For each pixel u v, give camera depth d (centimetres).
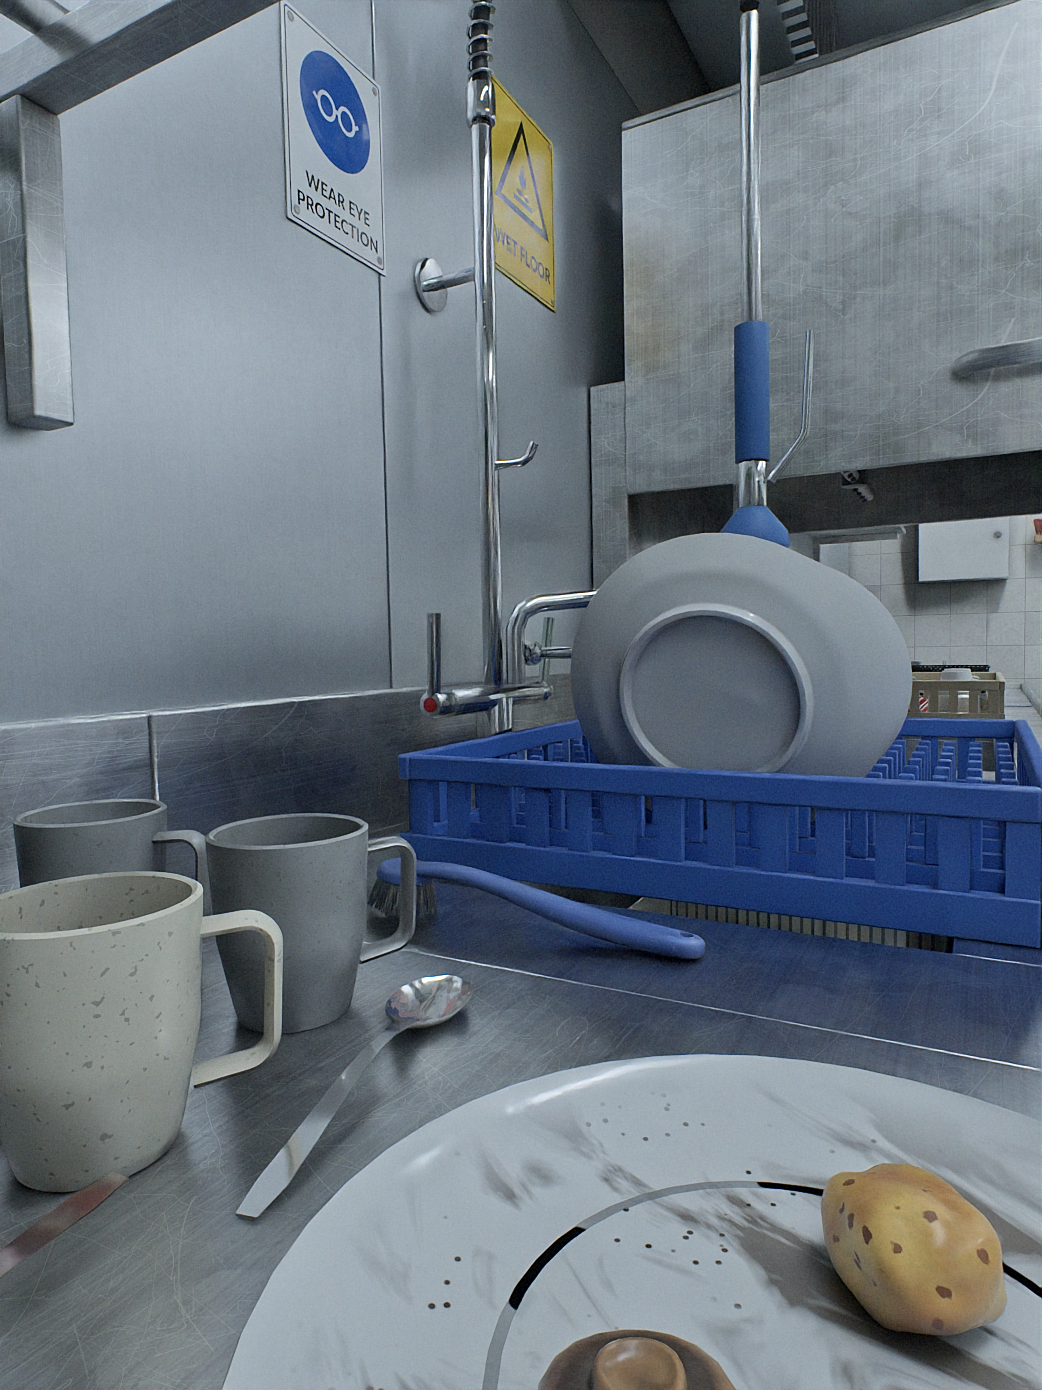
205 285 71.5
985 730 96.1
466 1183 27.7
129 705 65.4
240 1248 27.6
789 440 124.1
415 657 98.4
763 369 81.5
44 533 59.4
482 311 95.6
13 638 57.6
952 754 83.3
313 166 82.5
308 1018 43.1
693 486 131.4
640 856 65.4
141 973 30.5
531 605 96.8
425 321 99.7
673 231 130.5
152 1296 25.7
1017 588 382.5
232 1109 36.0
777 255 123.4
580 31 137.1
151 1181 31.2
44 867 47.8
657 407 133.3
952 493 176.2
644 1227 26.4
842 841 57.8
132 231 65.3
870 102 116.5
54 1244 28.0
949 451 114.3
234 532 74.5
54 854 47.7
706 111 127.1
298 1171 31.7
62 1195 30.5
